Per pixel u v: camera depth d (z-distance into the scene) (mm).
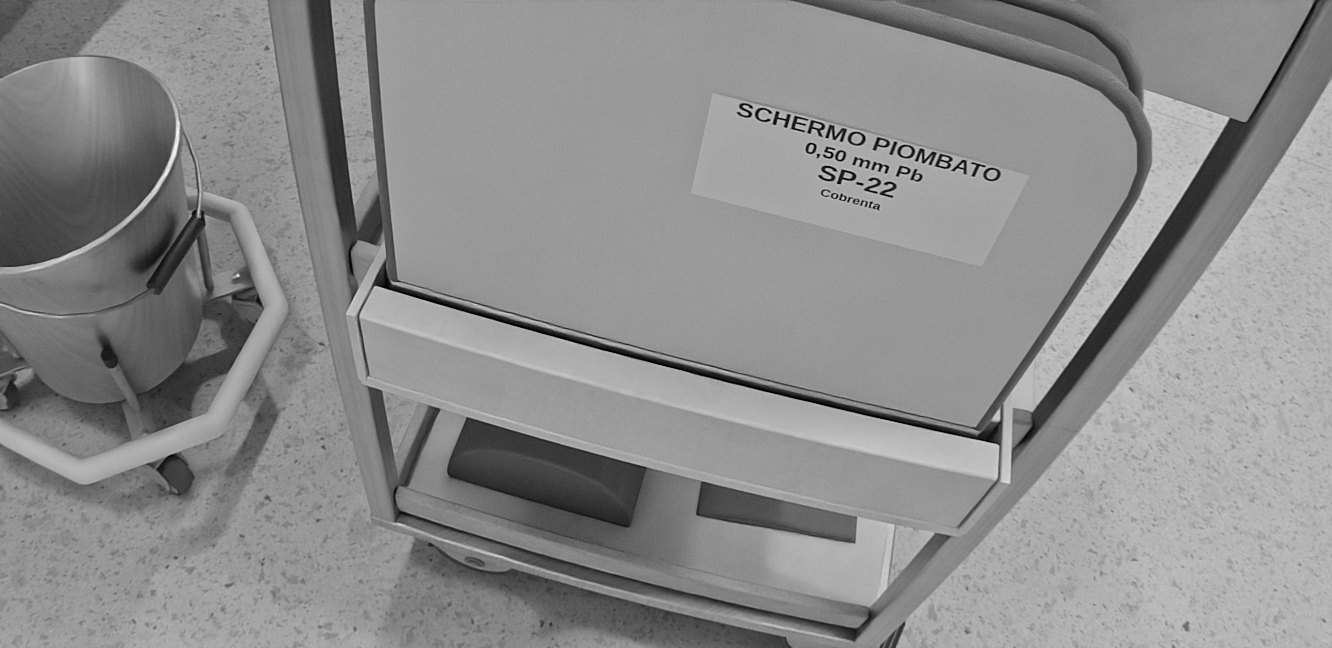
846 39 331
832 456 462
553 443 821
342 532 990
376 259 499
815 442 456
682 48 350
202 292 1081
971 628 980
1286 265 1429
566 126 389
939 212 372
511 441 821
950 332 418
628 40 353
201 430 929
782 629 826
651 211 410
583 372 468
